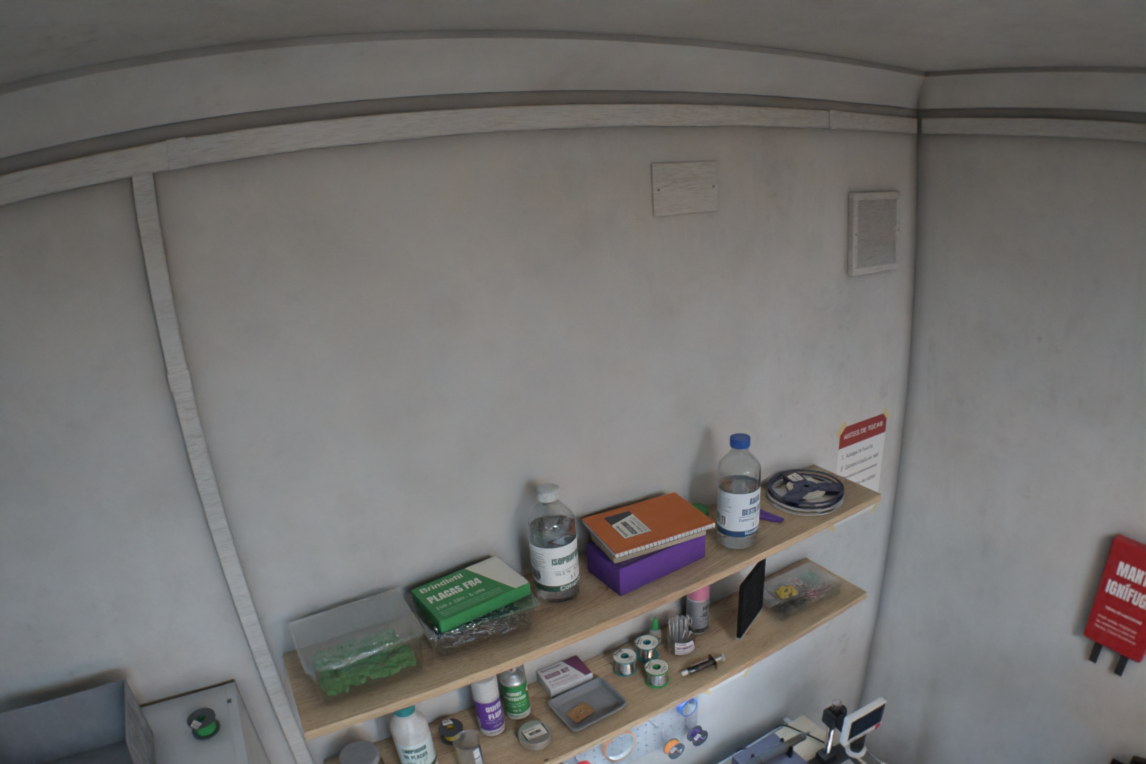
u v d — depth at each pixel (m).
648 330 1.311
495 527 1.254
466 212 1.075
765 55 1.190
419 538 1.182
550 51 1.013
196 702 1.004
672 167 1.238
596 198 1.183
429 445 1.148
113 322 0.850
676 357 1.362
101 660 0.939
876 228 1.558
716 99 1.252
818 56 1.245
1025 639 1.568
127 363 0.874
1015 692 1.609
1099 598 1.322
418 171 1.018
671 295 1.317
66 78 0.668
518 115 1.050
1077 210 1.252
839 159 1.458
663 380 1.360
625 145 1.183
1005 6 0.718
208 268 0.902
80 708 0.848
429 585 1.151
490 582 1.151
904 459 1.867
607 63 1.085
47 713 0.818
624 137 1.177
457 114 1.002
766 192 1.372
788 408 1.569
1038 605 1.522
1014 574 1.582
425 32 0.883
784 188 1.394
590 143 1.149
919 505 1.845
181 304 0.894
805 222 1.449
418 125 0.977
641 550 1.201
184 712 0.978
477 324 1.135
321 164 0.943
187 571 0.988
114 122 0.768
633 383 1.325
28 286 0.774
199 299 0.906
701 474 1.480
